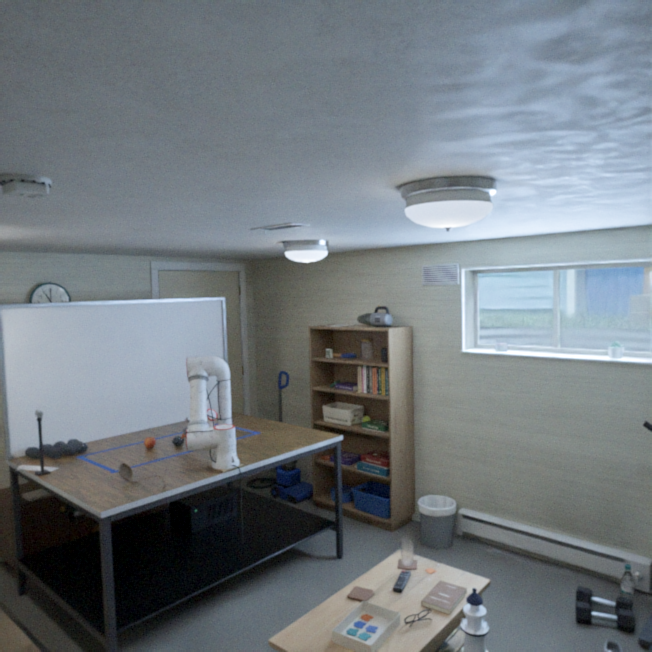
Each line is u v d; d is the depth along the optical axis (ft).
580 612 9.461
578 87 2.947
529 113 3.370
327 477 15.252
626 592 9.995
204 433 9.711
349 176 5.095
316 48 2.391
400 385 13.259
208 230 9.128
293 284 16.288
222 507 12.357
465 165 4.762
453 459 13.074
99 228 8.482
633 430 10.431
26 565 10.531
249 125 3.464
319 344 14.870
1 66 2.491
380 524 13.508
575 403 11.110
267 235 10.174
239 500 13.552
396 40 2.334
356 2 2.017
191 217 7.535
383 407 14.281
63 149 3.912
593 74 2.770
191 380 10.203
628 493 10.563
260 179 5.126
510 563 11.635
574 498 11.250
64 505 11.933
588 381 10.915
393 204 6.847
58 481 9.379
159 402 13.134
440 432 13.263
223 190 5.624
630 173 5.296
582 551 11.198
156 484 9.104
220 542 11.290
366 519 13.798
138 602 9.160
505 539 12.074
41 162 4.269
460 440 12.915
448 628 7.672
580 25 2.242
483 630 7.002
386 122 3.476
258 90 2.869
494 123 3.558
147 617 8.744
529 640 9.094
